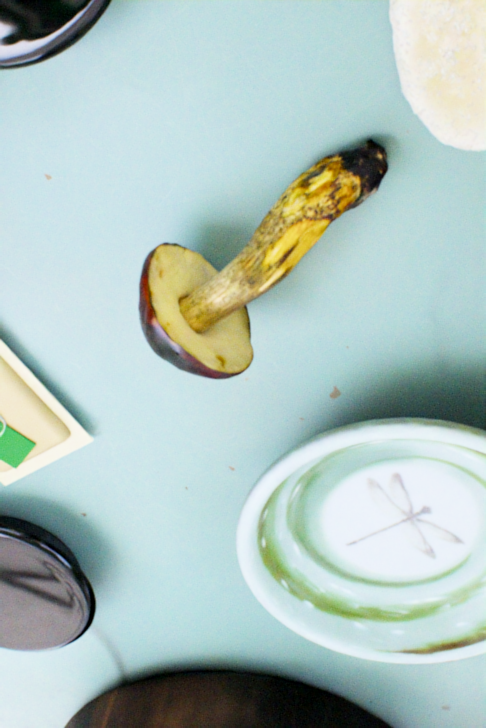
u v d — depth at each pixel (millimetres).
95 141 163
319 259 172
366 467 195
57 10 134
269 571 210
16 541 223
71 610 239
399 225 165
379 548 213
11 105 161
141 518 231
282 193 164
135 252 178
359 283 174
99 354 197
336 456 192
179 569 243
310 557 217
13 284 188
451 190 159
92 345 195
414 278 172
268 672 270
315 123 154
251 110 155
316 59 147
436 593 218
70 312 190
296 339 186
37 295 188
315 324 182
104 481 224
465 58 133
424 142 154
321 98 151
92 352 197
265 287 154
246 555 200
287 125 155
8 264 184
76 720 280
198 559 239
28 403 201
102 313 189
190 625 260
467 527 203
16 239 180
